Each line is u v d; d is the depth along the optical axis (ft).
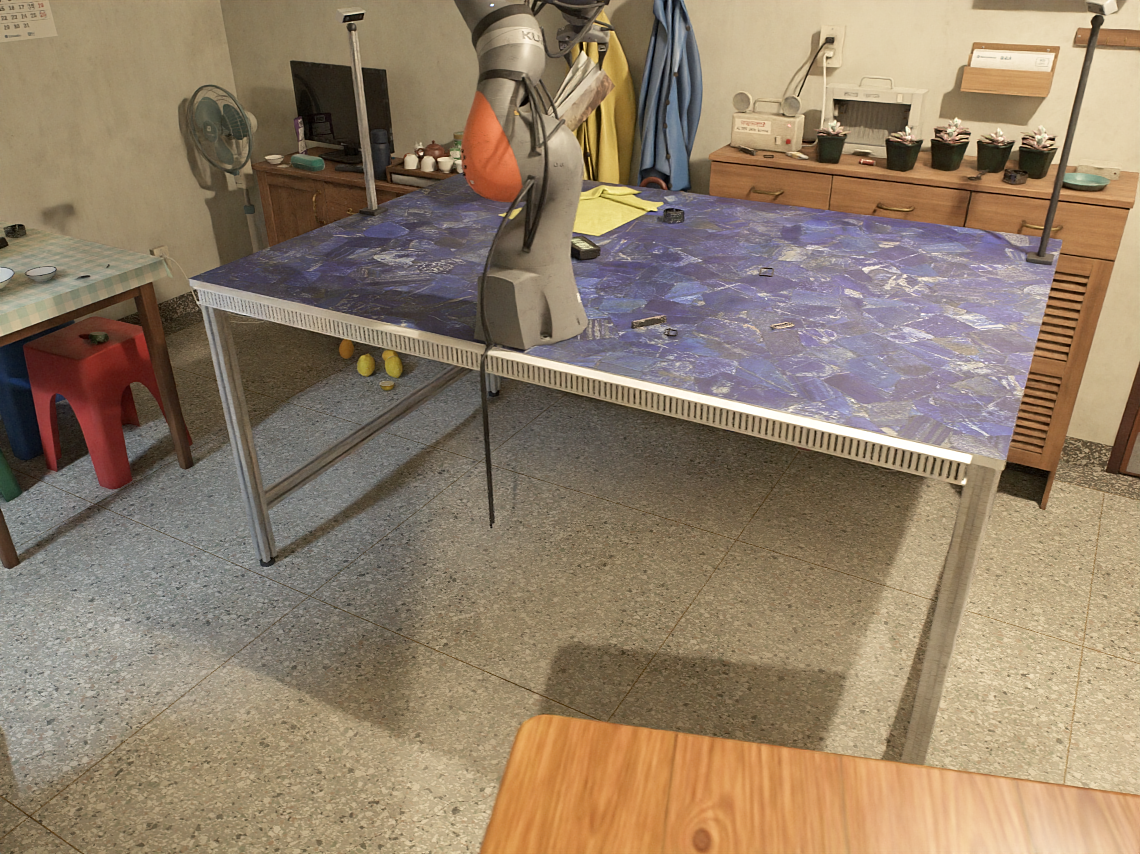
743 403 5.567
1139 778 6.679
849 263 7.727
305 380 12.576
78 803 6.594
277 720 7.255
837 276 7.456
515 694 7.468
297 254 8.097
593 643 7.980
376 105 12.561
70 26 12.108
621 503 9.868
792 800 3.592
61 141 12.357
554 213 6.098
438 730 7.147
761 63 10.322
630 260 7.857
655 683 7.557
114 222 13.294
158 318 9.750
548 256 6.175
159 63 13.326
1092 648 7.856
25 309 8.381
